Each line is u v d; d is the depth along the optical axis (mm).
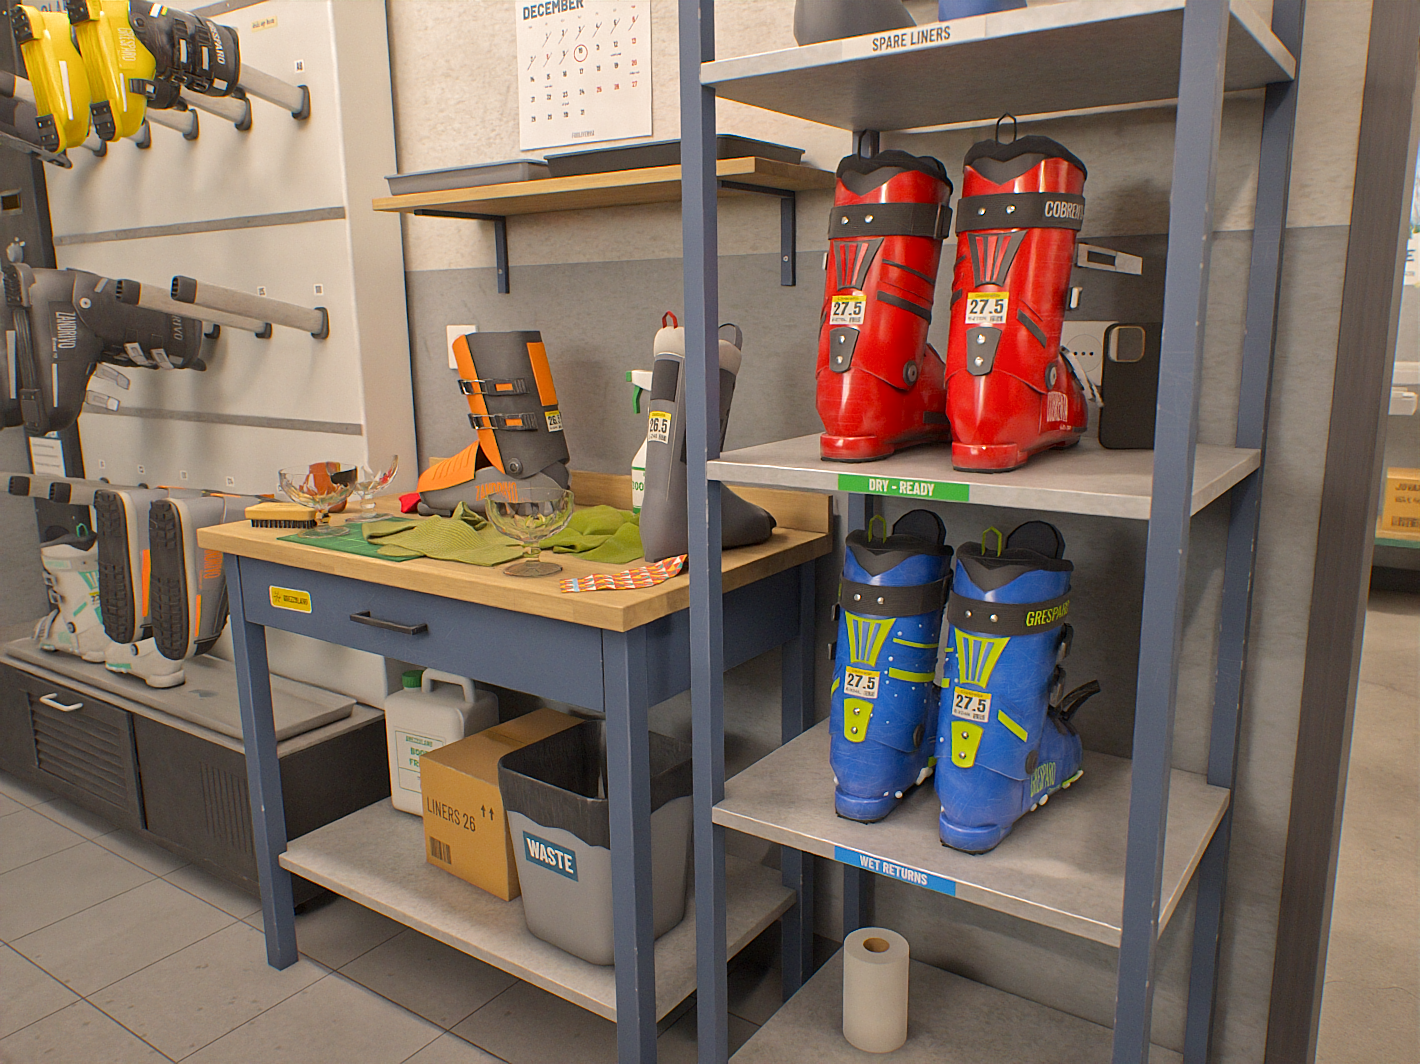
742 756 1920
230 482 2437
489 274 2067
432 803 1870
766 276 1720
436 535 1638
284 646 2429
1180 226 949
